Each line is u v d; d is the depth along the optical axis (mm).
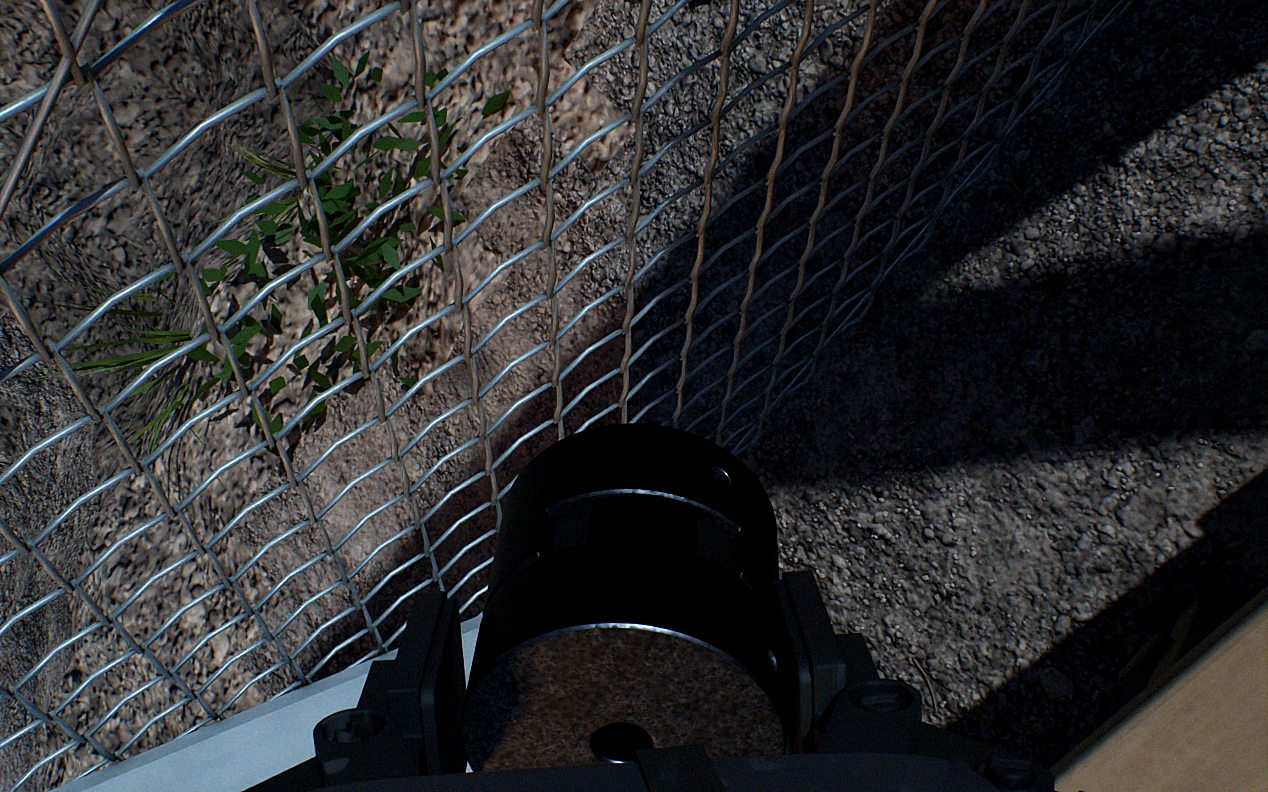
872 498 1187
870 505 1191
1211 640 307
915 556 1174
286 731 829
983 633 1149
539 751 235
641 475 249
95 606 609
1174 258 1035
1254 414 1018
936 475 1156
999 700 1149
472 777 181
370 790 179
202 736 798
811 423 1212
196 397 1575
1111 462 1077
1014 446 1117
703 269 814
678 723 229
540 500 253
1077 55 989
